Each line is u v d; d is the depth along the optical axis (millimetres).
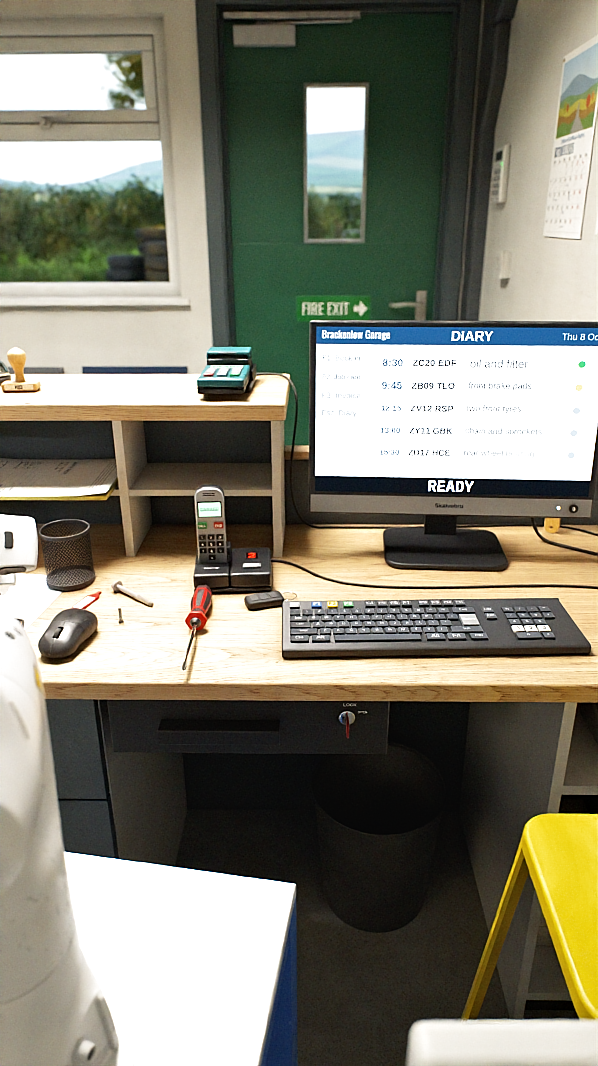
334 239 2907
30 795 427
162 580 1266
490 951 993
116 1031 613
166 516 1500
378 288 2969
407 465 1281
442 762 1733
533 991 1282
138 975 686
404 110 2723
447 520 1407
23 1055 525
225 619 1141
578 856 851
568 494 1277
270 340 3056
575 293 1771
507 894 940
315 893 1575
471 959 1433
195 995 668
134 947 713
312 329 1223
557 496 1281
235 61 2671
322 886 1591
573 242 1786
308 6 2553
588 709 1234
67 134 2731
